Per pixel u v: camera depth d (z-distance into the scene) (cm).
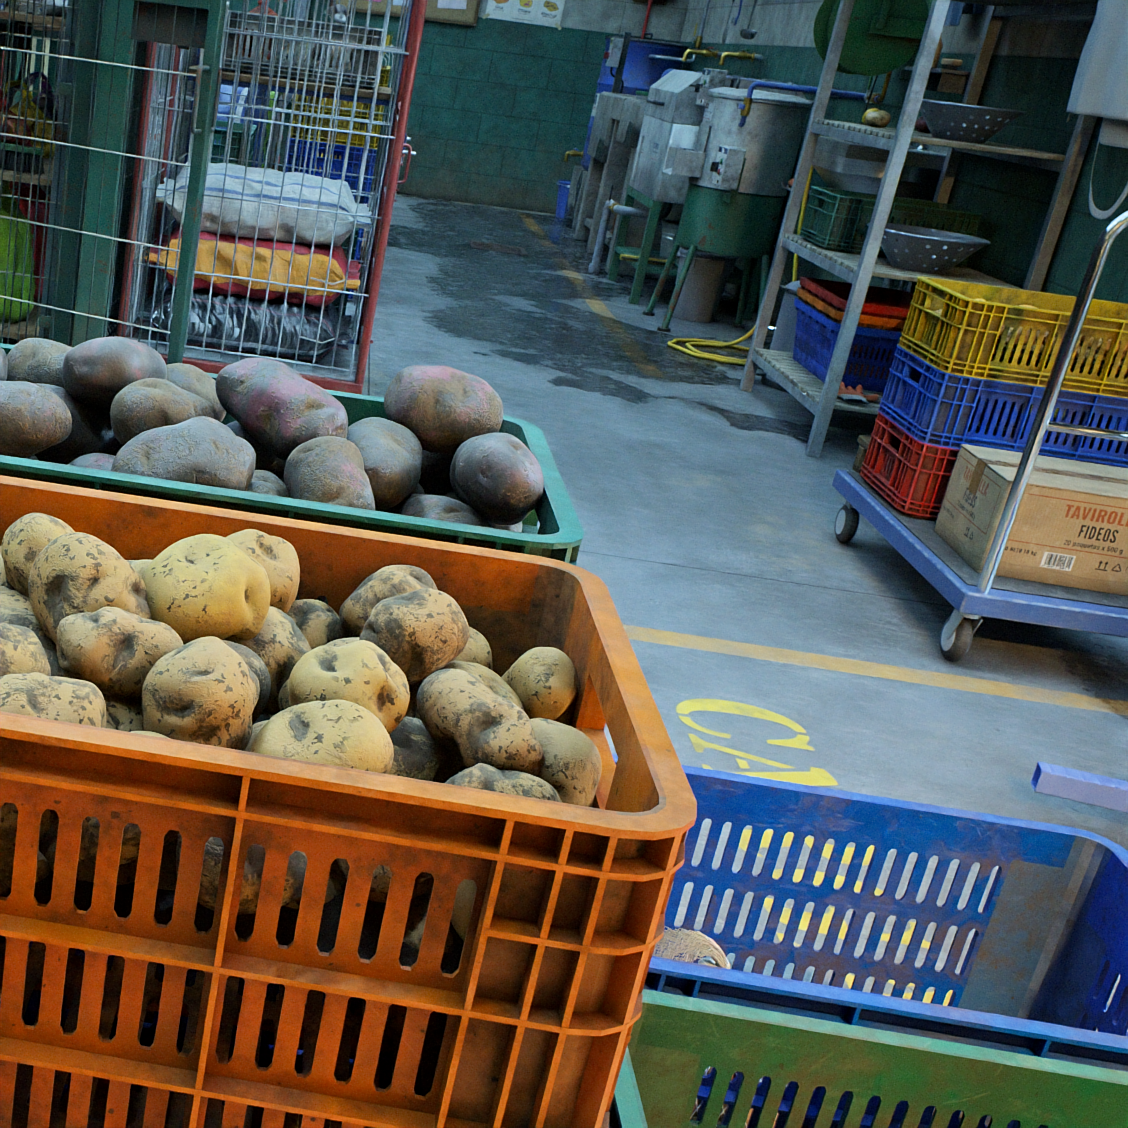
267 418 114.9
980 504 317.2
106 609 78.3
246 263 416.5
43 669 74.3
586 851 66.1
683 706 274.5
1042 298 359.9
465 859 67.0
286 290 408.5
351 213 409.5
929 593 354.3
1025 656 321.2
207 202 411.5
